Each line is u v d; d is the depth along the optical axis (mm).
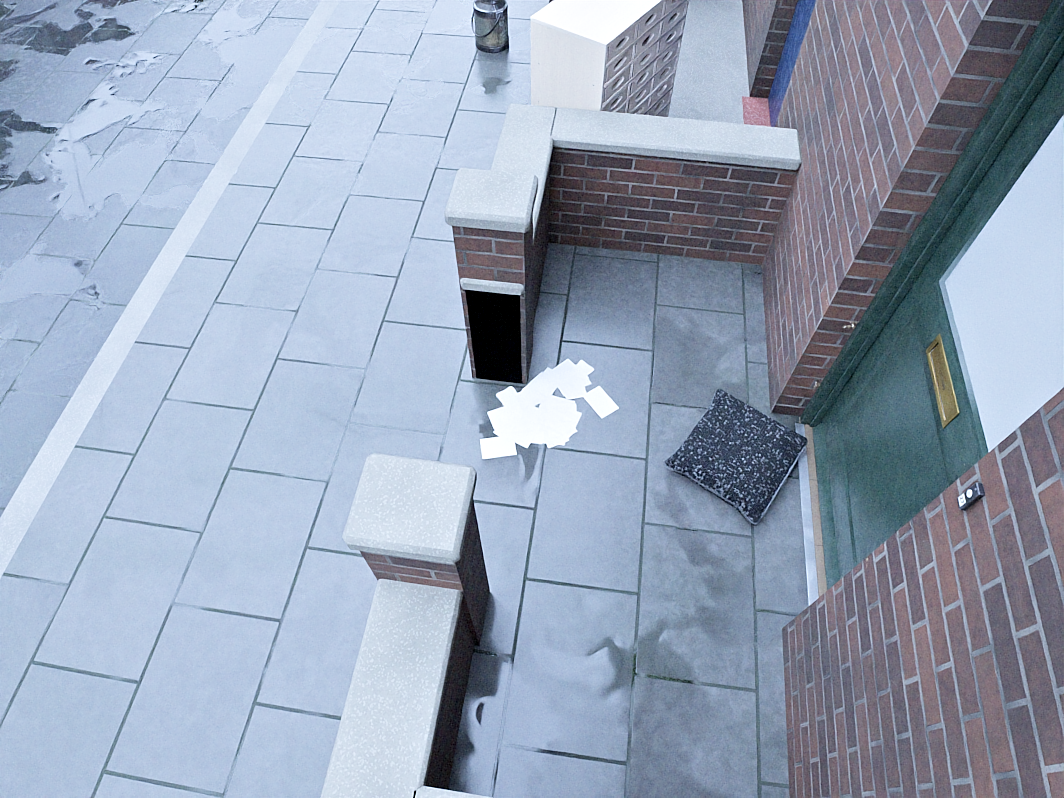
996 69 1661
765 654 2488
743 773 2271
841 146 2499
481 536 2744
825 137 2705
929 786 1420
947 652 1425
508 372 3096
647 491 2855
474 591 2183
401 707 1764
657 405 3093
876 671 1738
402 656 1836
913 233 2120
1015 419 1638
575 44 3079
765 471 2778
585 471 2907
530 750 2312
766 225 3353
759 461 2786
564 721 2364
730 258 3571
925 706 1482
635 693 2415
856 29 2460
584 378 3174
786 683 2409
